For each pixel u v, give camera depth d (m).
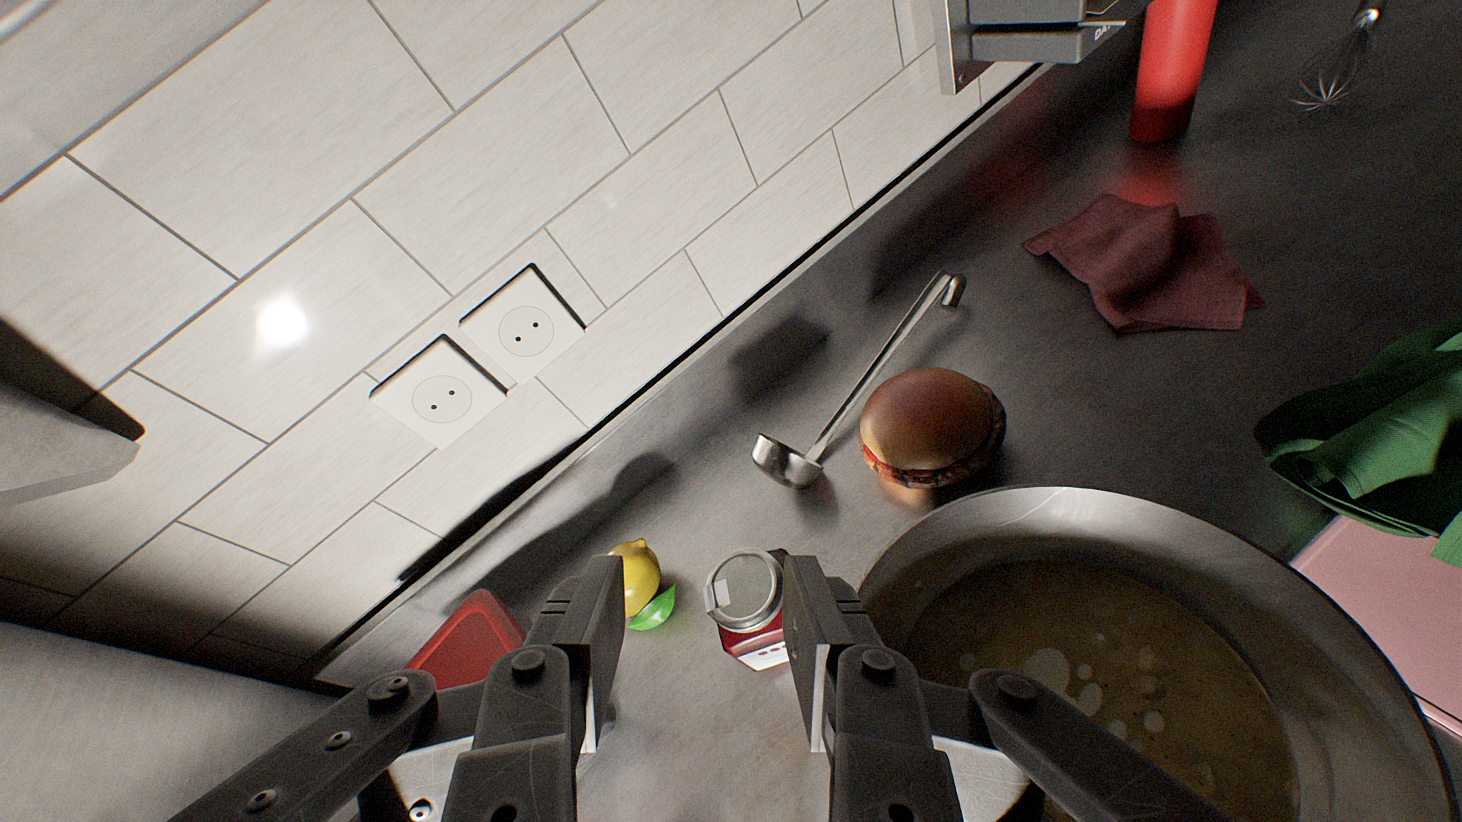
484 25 0.376
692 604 0.532
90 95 0.237
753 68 0.480
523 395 0.542
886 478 0.483
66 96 0.212
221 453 0.438
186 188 0.347
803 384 0.636
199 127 0.336
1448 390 0.314
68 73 0.187
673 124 0.473
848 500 0.522
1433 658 0.302
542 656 0.082
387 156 0.388
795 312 0.620
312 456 0.474
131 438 0.404
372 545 0.549
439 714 0.079
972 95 0.615
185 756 0.434
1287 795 0.267
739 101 0.490
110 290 0.355
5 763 0.349
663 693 0.492
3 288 0.332
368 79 0.362
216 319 0.390
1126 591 0.344
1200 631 0.317
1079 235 0.577
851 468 0.541
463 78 0.386
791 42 0.485
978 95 0.619
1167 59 0.548
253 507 0.473
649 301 0.554
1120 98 0.680
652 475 0.648
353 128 0.371
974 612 0.375
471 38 0.376
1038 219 0.623
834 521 0.516
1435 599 0.314
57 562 0.423
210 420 0.422
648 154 0.476
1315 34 0.601
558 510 0.606
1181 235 0.515
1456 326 0.337
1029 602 0.364
